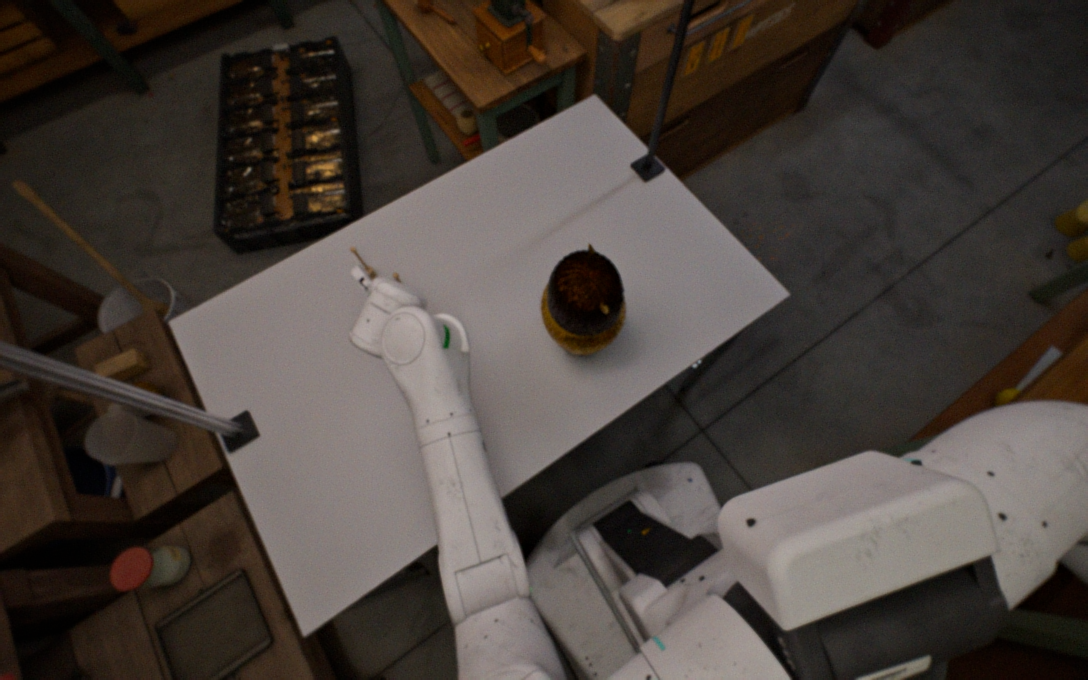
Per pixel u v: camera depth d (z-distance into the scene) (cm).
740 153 211.0
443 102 170.3
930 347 177.1
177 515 136.3
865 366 174.8
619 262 106.1
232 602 113.4
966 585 25.9
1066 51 230.9
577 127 120.3
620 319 87.7
